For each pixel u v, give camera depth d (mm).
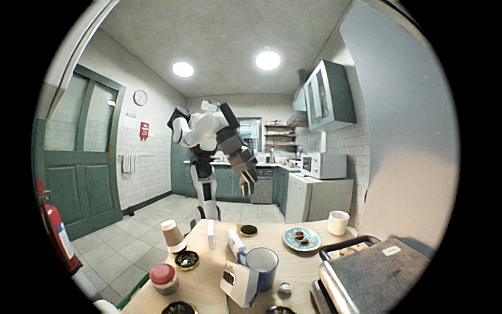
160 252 793
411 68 102
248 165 359
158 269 151
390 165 221
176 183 2504
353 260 128
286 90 2629
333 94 902
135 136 1511
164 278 135
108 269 353
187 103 3047
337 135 1207
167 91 2190
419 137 123
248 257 222
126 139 1332
